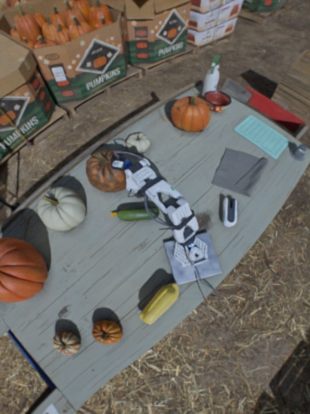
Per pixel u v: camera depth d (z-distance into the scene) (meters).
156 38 1.833
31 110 1.553
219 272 0.644
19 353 1.214
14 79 1.200
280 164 0.808
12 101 1.338
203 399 1.102
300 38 2.812
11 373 1.163
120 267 0.673
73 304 0.627
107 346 0.575
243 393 1.108
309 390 1.103
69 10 1.439
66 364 0.545
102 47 1.524
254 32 2.884
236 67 2.384
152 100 2.079
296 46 2.709
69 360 0.551
